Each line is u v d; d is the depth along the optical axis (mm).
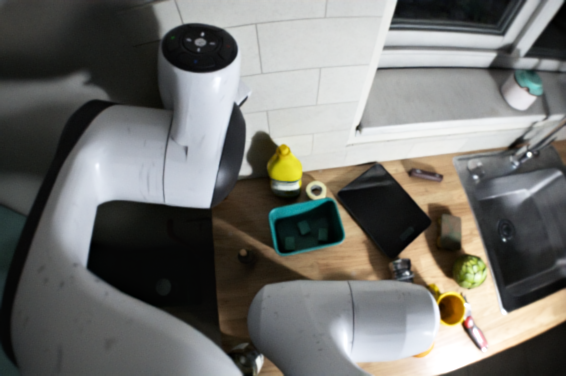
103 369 82
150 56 375
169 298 1487
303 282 345
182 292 1504
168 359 95
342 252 709
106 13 300
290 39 393
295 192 734
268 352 294
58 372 77
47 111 427
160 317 116
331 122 606
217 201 265
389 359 299
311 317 288
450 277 669
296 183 693
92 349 87
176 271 1555
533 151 752
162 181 233
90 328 95
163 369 90
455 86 691
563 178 787
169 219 1045
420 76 704
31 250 123
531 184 911
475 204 751
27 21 269
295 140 653
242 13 340
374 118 642
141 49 359
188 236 1292
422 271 680
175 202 254
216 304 1486
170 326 112
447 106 660
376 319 294
